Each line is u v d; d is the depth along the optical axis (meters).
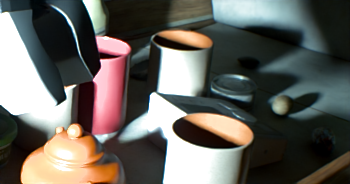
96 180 0.668
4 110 0.906
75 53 0.565
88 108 0.829
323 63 1.051
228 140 0.716
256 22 1.163
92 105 0.826
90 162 0.671
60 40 0.573
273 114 0.896
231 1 1.189
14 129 0.760
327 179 0.699
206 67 0.893
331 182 0.705
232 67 1.037
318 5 1.071
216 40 1.140
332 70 1.027
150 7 1.164
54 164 0.679
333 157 0.797
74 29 0.556
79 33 0.560
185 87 0.893
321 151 0.797
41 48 0.535
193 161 0.659
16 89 0.560
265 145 0.765
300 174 0.764
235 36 1.157
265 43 1.127
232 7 1.191
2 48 0.543
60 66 0.588
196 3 1.210
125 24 1.145
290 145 0.822
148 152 0.807
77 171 0.672
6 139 0.745
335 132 0.852
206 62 0.888
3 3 0.516
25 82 0.546
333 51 1.074
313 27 1.088
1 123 0.775
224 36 1.157
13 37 0.526
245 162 0.664
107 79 0.812
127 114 0.896
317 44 1.091
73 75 0.587
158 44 0.940
